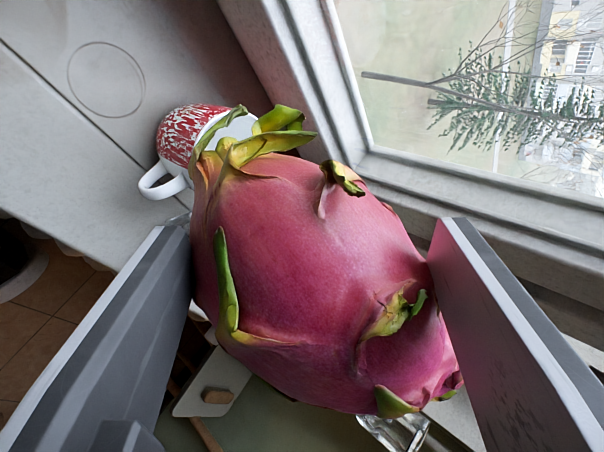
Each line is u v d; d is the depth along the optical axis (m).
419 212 0.332
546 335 0.055
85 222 0.294
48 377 0.053
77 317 1.233
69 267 1.151
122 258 0.331
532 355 0.052
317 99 0.311
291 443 1.341
